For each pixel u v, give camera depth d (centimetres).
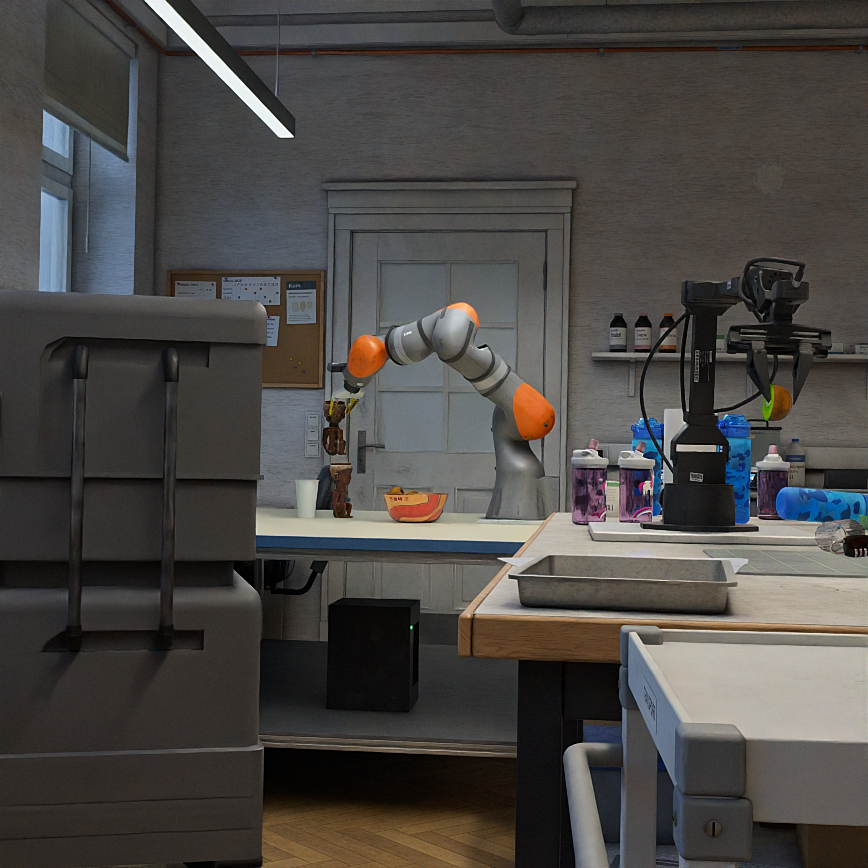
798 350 202.0
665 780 280.8
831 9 606.1
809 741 62.6
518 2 597.3
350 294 669.3
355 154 670.3
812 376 641.4
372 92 669.8
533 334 657.9
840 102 642.2
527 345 658.2
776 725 70.5
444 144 665.0
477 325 460.7
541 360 657.2
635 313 652.1
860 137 640.8
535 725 122.3
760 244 645.5
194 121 680.7
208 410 276.0
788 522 319.8
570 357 655.5
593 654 116.9
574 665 122.8
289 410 672.0
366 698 412.6
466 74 664.3
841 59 642.5
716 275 647.7
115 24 623.1
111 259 653.4
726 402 646.1
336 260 668.8
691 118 650.6
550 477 475.5
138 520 273.0
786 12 608.6
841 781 62.5
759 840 285.5
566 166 657.5
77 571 262.9
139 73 655.3
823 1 608.5
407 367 667.1
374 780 420.2
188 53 675.5
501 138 661.6
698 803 62.5
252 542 278.3
